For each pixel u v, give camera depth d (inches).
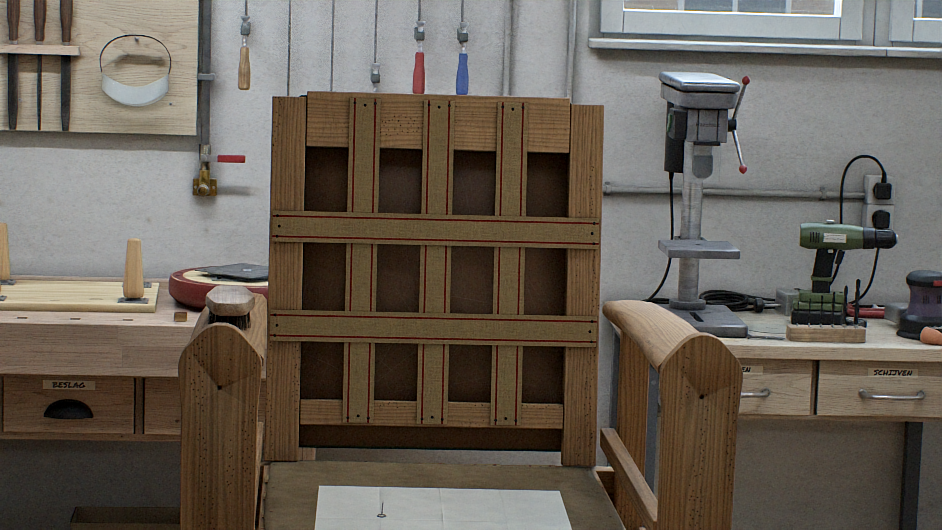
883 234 210.34
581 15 219.40
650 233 222.80
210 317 130.46
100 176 218.49
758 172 222.67
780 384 202.99
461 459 224.68
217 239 220.07
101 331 193.95
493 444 153.32
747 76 204.90
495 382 151.85
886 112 222.69
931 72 222.43
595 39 218.71
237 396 122.54
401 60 218.86
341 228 151.02
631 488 136.53
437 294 151.56
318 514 137.81
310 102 150.99
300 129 150.95
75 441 221.88
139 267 200.75
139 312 199.93
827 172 223.12
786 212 223.40
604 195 221.89
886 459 227.55
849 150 222.96
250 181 219.50
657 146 221.65
